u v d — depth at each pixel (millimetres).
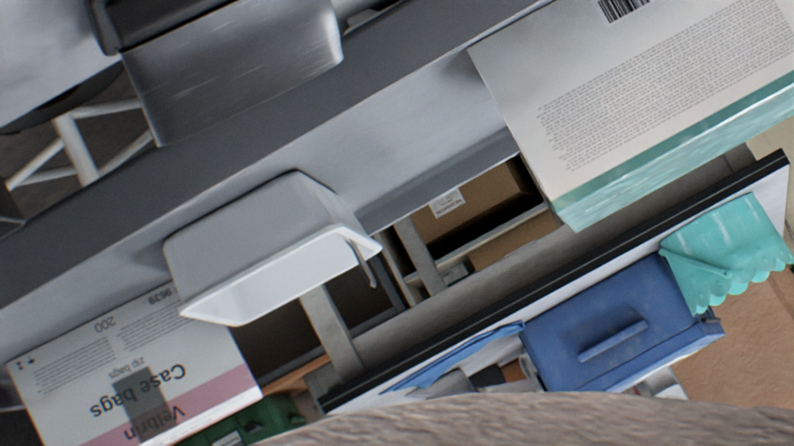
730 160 3140
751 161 3138
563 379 3290
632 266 3300
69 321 1454
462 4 1182
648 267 3296
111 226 1199
